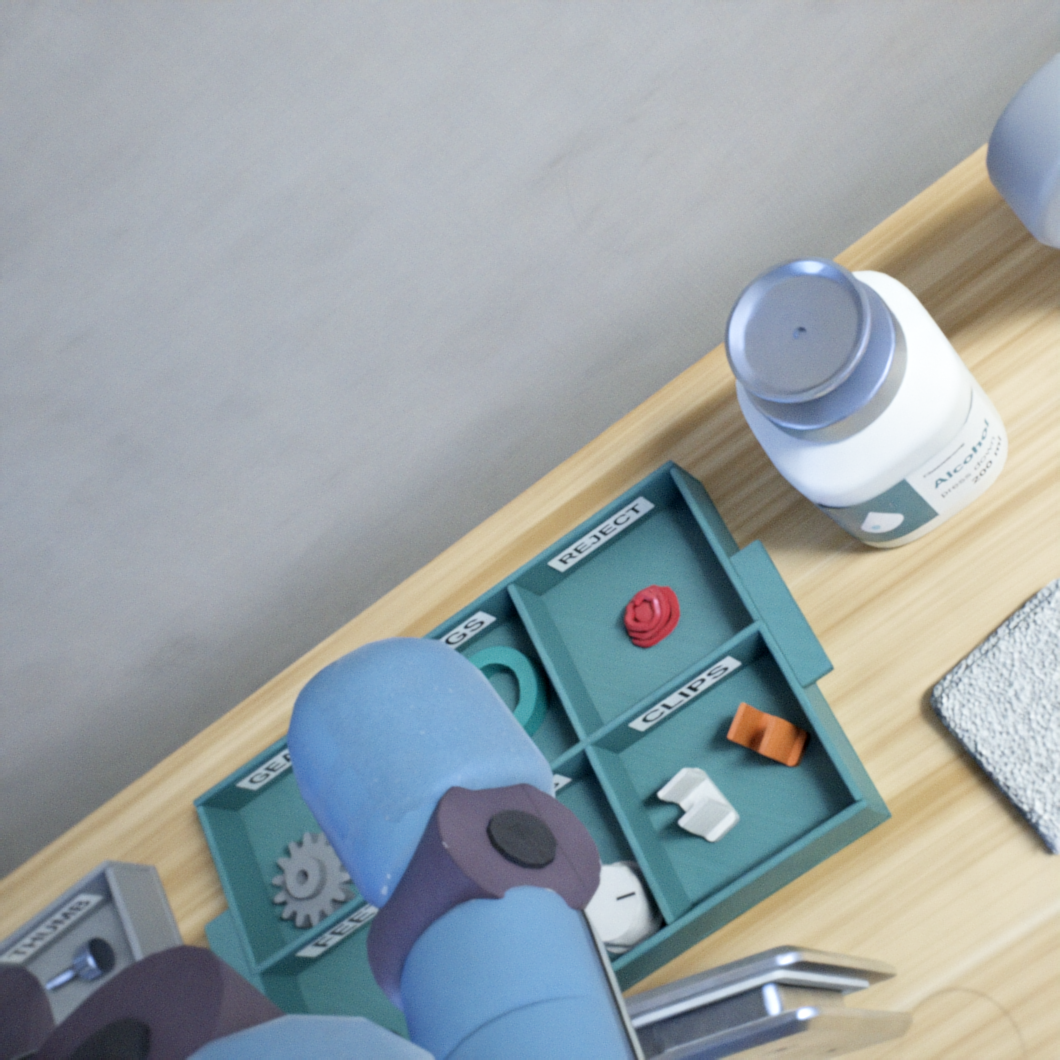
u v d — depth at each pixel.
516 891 0.140
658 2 0.481
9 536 0.535
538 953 0.135
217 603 0.619
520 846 0.145
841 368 0.441
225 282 0.489
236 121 0.444
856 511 0.489
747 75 0.524
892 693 0.516
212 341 0.506
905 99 0.572
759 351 0.455
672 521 0.562
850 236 0.622
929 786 0.503
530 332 0.576
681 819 0.507
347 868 0.155
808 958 0.420
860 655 0.524
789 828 0.513
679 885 0.519
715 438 0.569
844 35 0.531
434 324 0.548
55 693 0.616
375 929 0.149
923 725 0.509
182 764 0.624
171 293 0.482
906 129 0.586
